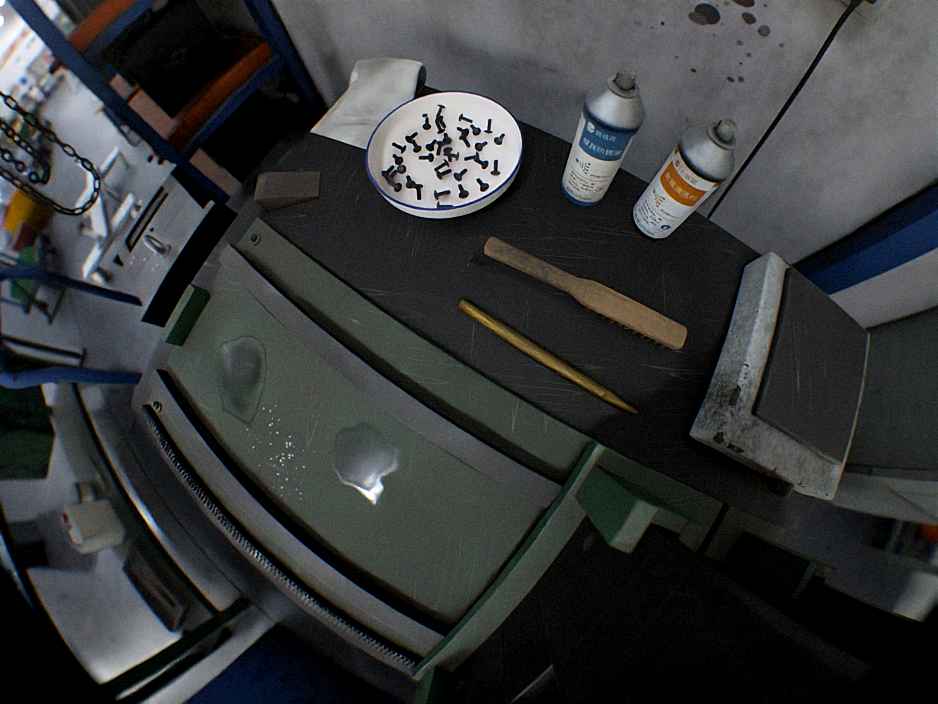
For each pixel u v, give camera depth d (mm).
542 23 474
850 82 223
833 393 247
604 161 340
